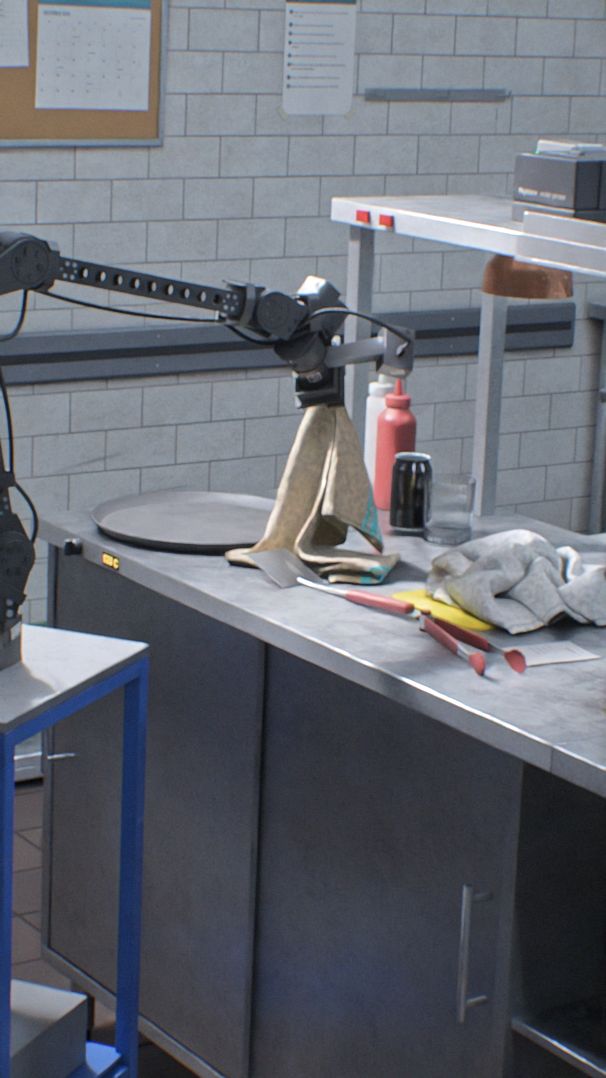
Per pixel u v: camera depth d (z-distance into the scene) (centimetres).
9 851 310.0
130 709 341.7
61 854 397.3
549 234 330.4
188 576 352.7
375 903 325.9
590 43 646.6
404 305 630.3
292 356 343.2
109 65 565.8
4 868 309.3
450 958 312.9
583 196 340.0
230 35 583.6
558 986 304.9
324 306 343.8
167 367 591.0
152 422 594.6
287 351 343.7
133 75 569.8
